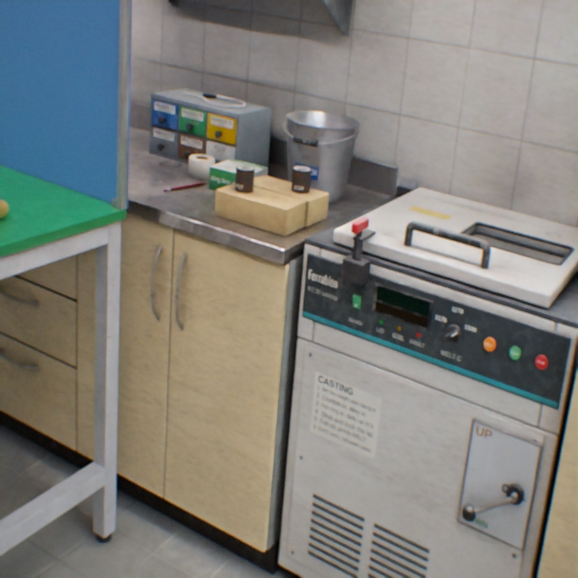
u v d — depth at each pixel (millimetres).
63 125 2295
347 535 2212
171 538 2533
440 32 2463
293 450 2257
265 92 2834
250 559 2468
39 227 2014
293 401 2222
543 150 2371
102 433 2373
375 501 2140
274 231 2167
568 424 1783
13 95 2387
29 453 2858
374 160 2665
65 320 2590
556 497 1832
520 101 2378
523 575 1959
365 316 2042
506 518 1944
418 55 2514
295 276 2150
